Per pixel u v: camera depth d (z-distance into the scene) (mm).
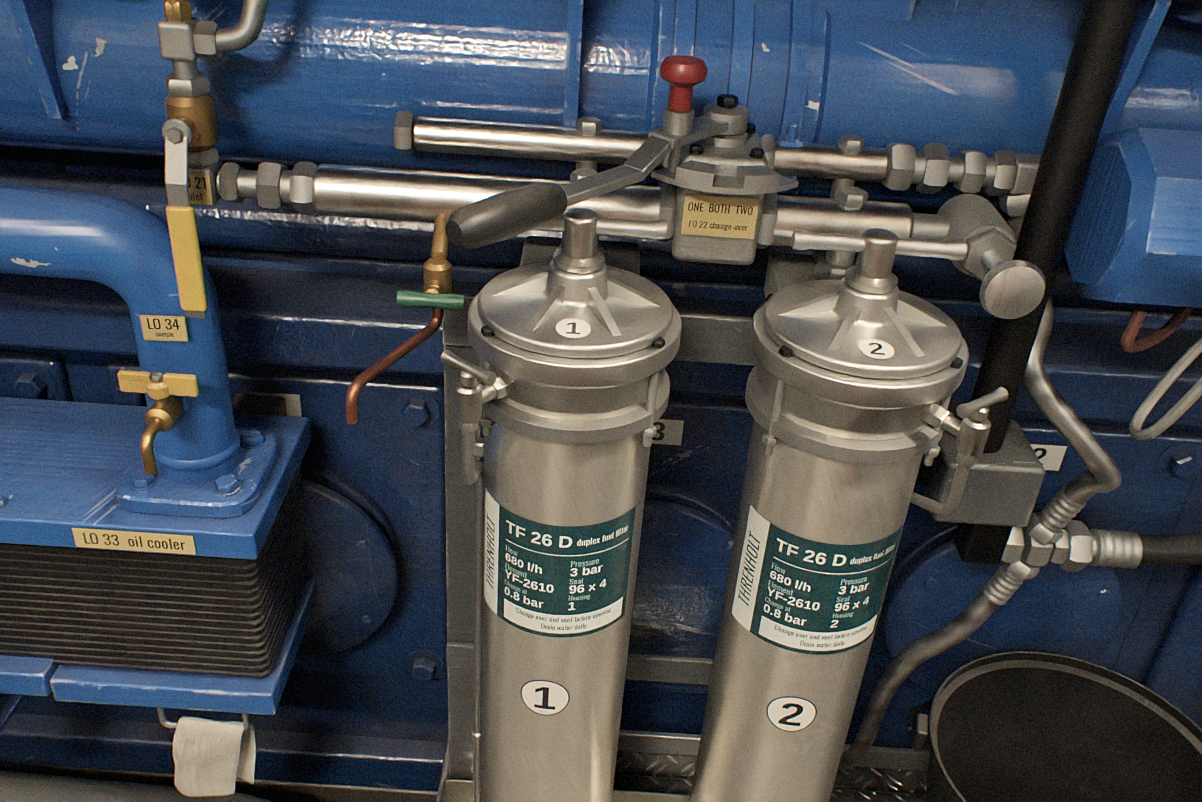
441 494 1140
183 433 888
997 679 1139
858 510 733
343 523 1103
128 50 787
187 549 897
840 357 675
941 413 687
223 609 960
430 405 1079
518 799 907
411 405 1065
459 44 783
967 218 762
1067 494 899
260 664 997
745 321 828
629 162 708
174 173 738
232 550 898
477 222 601
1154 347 1015
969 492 874
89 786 1168
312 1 783
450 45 783
